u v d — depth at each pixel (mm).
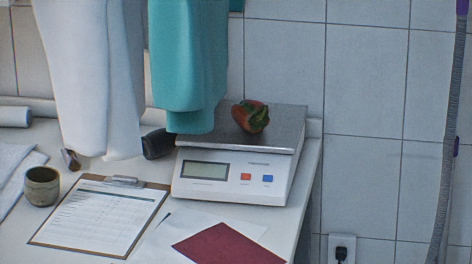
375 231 3137
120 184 2764
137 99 2807
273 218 2663
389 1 2819
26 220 2638
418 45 2864
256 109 2738
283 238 2592
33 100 3052
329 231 3156
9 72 3052
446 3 2801
